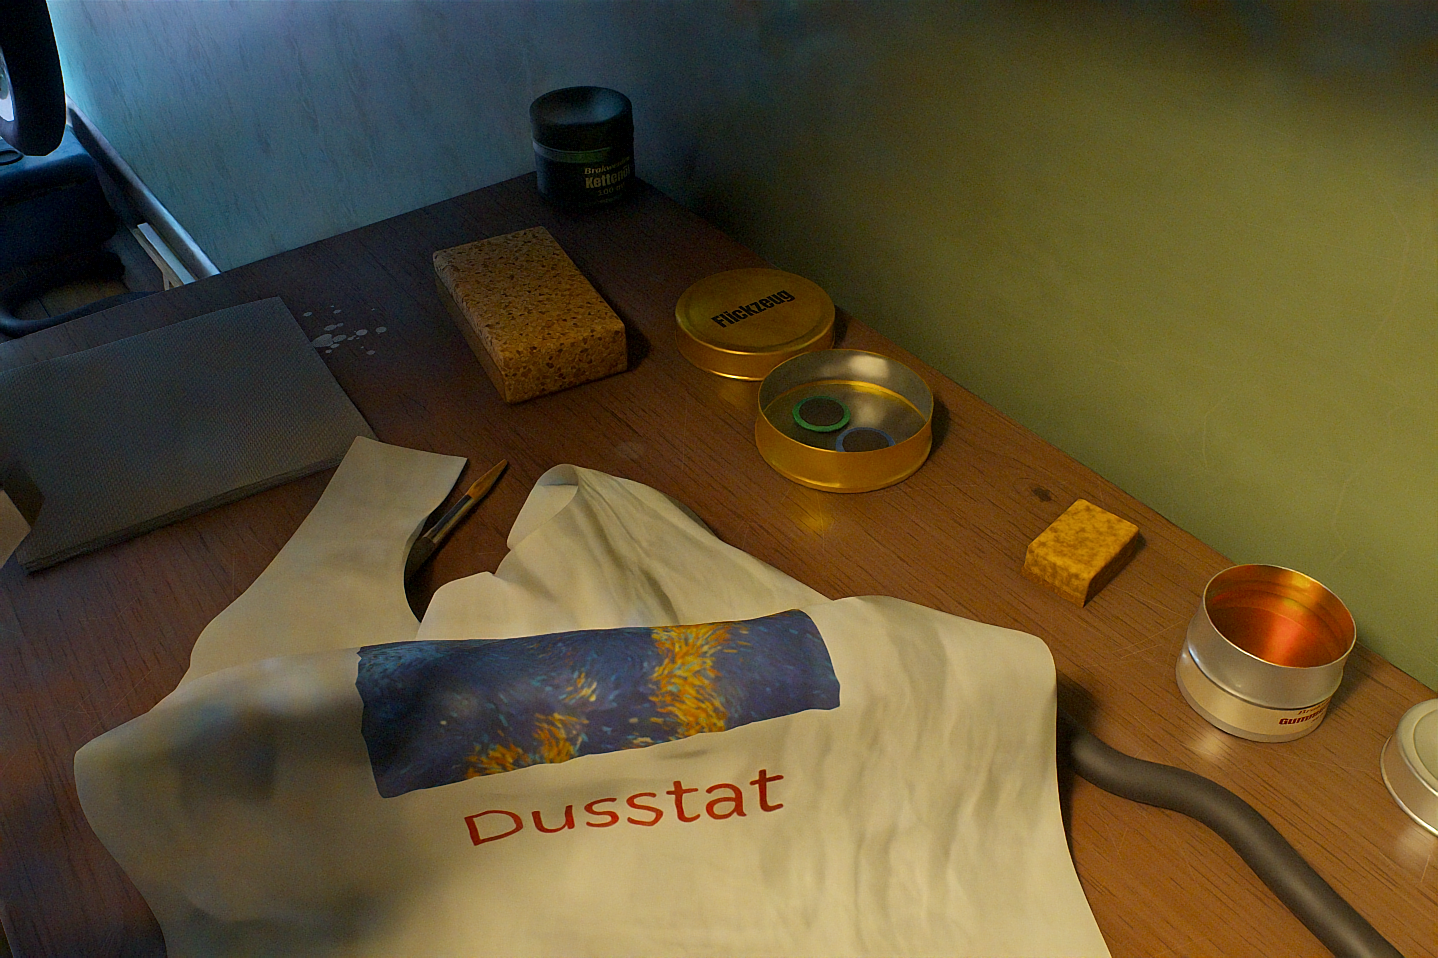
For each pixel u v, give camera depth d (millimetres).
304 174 1403
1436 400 424
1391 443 444
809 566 502
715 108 701
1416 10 380
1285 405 474
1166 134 469
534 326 586
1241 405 491
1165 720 441
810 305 622
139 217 2292
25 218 2241
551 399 590
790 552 508
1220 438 505
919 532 517
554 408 585
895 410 578
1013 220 550
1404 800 410
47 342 632
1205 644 430
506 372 572
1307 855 398
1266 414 483
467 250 641
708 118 711
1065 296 543
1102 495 533
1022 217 545
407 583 497
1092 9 474
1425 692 449
